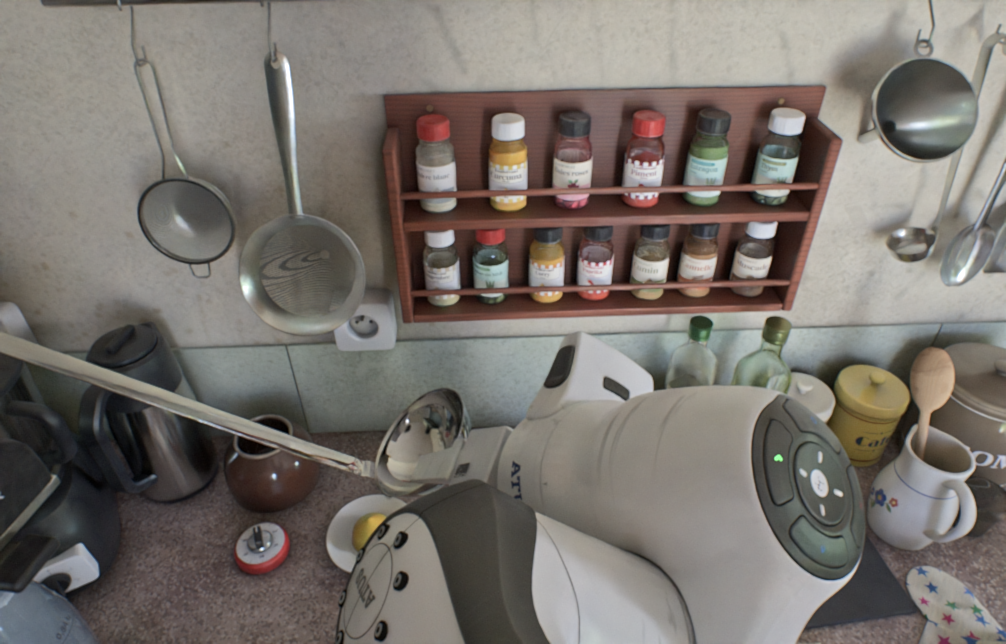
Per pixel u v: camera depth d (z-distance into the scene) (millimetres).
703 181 759
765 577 238
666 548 271
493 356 973
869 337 976
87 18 684
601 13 699
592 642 225
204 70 720
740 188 747
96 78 720
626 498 284
